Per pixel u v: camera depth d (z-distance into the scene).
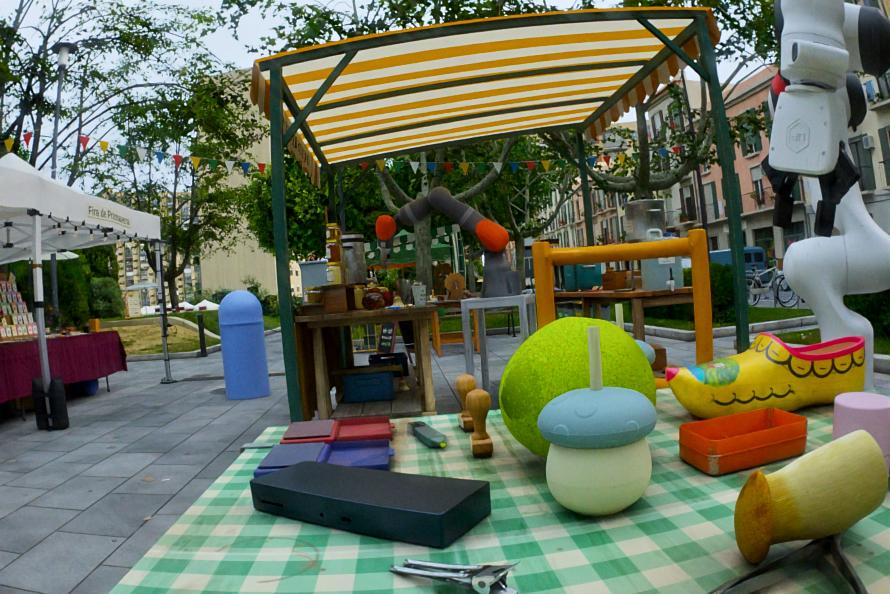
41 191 4.266
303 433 0.722
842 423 0.349
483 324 3.984
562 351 0.513
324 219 37.776
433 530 0.387
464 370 6.750
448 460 0.612
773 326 7.490
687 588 0.284
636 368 0.508
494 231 3.629
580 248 2.769
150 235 6.882
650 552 0.340
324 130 4.460
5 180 3.638
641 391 0.503
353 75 3.395
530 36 3.257
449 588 0.326
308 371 3.498
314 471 0.504
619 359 0.505
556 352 0.515
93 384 6.205
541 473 0.538
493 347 9.069
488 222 3.662
